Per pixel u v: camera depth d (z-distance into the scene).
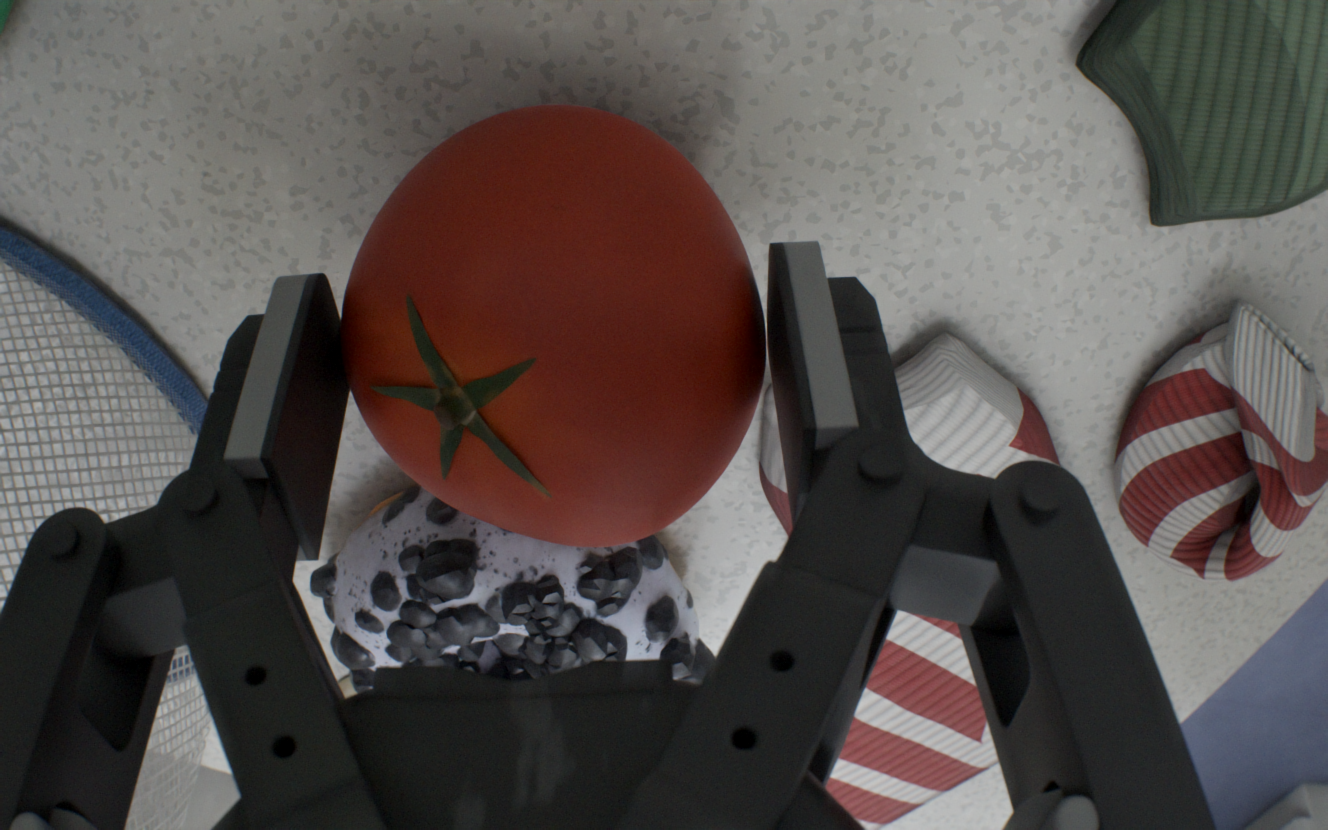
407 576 0.213
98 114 0.177
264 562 0.120
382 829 0.091
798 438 0.137
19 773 0.101
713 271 0.145
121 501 0.245
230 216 0.191
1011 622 0.129
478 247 0.138
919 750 0.284
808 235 0.190
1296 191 0.167
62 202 0.189
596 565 0.216
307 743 0.099
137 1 0.162
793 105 0.174
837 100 0.173
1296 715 1.931
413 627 0.215
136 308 0.206
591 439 0.144
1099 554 0.115
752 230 0.190
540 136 0.145
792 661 0.105
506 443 0.149
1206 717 1.918
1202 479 0.201
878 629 0.133
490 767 0.104
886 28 0.164
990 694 0.126
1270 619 0.260
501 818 0.100
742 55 0.168
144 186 0.187
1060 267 0.191
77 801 0.111
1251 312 0.178
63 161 0.183
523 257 0.137
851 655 0.104
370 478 0.234
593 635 0.215
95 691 0.130
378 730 0.107
